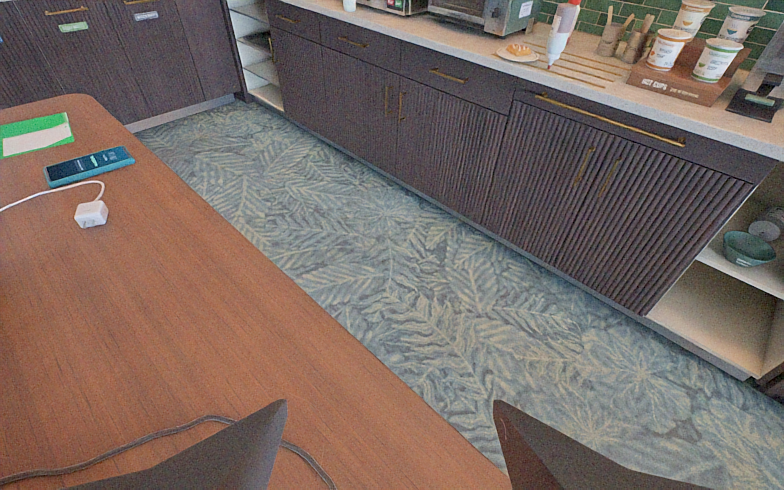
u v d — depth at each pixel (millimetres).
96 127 947
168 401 463
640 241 1406
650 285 1459
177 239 668
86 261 623
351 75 2059
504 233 1848
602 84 1257
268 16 2321
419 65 1712
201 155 2514
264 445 98
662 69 1199
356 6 1922
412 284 1768
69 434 432
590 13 1662
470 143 1726
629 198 1356
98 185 773
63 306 557
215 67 2811
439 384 1418
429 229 2055
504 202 1754
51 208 716
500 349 1535
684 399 1409
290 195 2231
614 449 1274
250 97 3096
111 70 2364
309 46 2188
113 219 700
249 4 2719
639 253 1431
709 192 1180
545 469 79
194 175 2344
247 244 665
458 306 1685
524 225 1739
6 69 2030
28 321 537
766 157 1047
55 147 872
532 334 1592
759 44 1355
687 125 1099
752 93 1142
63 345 512
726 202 1161
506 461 105
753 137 1015
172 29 2495
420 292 1735
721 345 1450
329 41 2049
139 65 2458
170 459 81
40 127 929
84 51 2226
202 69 2752
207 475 75
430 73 1691
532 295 1746
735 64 1154
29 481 397
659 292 1447
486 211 1859
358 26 1852
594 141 1344
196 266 623
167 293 581
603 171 1373
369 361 511
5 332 523
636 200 1343
